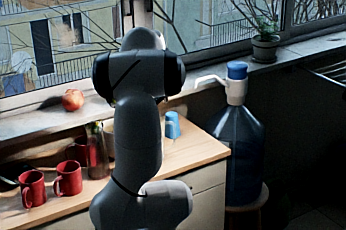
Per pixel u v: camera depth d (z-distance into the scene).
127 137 1.130
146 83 1.158
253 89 2.551
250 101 2.573
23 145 2.002
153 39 1.240
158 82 1.158
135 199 1.202
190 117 2.403
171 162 1.957
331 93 2.890
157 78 1.155
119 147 1.155
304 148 2.954
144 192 1.235
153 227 1.249
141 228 1.250
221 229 2.207
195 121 2.429
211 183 2.062
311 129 2.920
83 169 1.929
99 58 1.175
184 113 2.374
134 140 1.129
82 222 1.791
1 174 1.875
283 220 2.779
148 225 1.240
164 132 2.130
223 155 2.022
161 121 2.257
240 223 2.865
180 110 2.354
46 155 2.025
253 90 2.554
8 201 1.761
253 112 2.615
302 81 2.722
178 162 1.956
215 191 2.093
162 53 1.185
